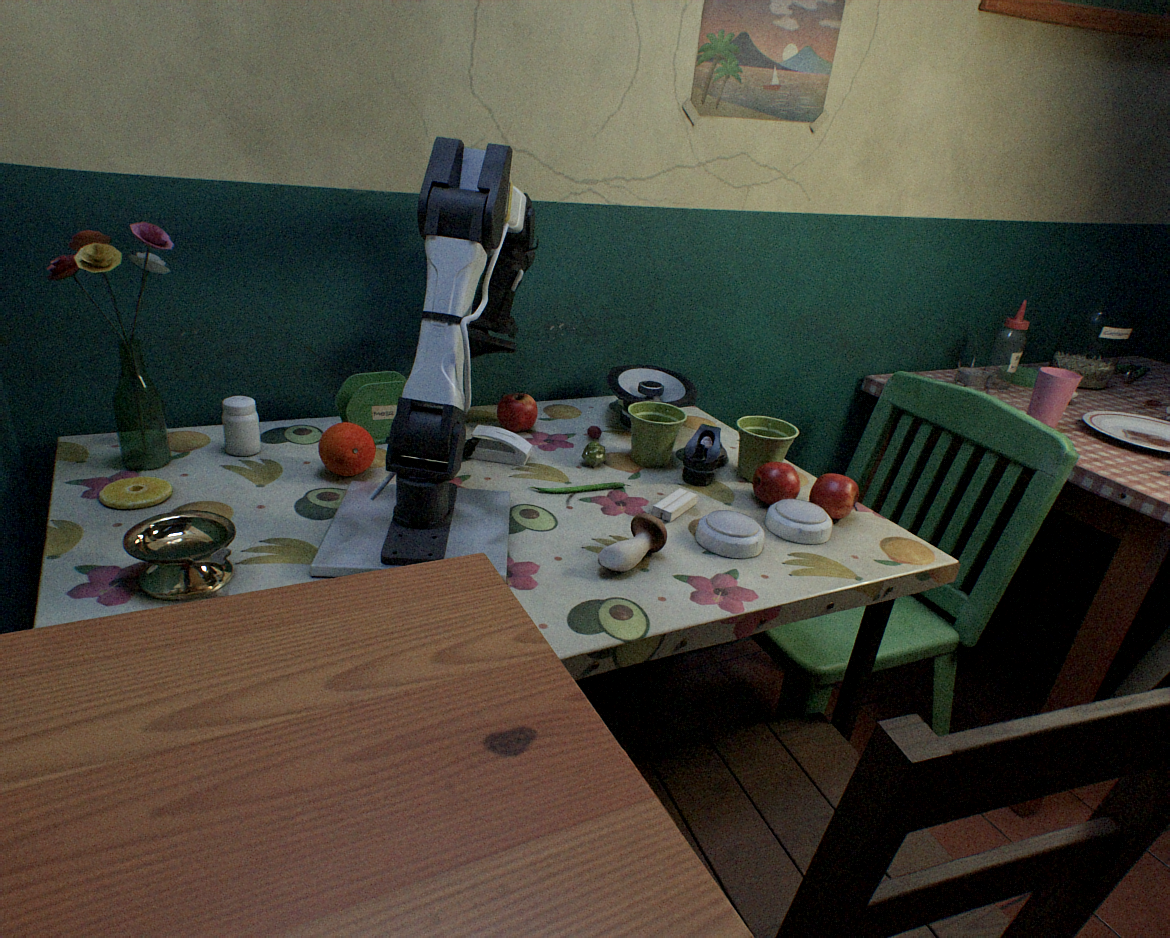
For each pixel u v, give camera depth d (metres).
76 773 0.362
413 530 0.928
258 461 1.111
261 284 1.176
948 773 0.556
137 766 0.368
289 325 1.219
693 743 1.116
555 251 1.365
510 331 1.245
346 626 0.474
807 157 1.520
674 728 1.782
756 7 1.341
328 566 0.862
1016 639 2.264
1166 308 2.306
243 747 0.383
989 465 1.460
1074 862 0.744
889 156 1.610
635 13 1.254
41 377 1.104
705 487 1.186
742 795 1.041
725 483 1.207
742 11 1.332
